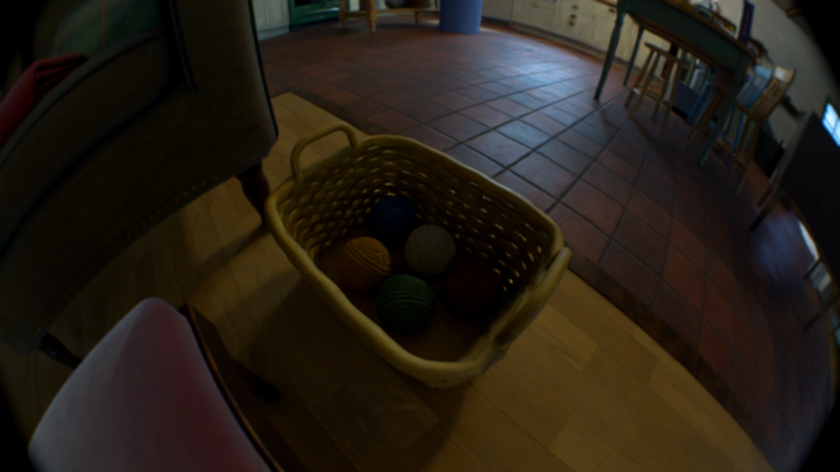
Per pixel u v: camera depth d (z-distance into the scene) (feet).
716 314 1.300
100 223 0.698
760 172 4.430
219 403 0.407
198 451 0.272
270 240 1.678
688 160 3.044
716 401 0.864
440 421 1.051
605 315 1.384
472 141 2.539
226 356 0.627
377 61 4.539
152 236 1.650
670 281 1.530
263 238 1.687
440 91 3.431
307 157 2.304
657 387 1.049
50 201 0.404
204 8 0.590
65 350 0.637
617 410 1.011
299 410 1.039
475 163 2.291
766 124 4.321
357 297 1.409
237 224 1.762
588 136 2.898
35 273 0.353
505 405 1.094
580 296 1.474
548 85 4.176
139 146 0.737
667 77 3.164
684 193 2.344
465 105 3.136
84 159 0.546
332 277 1.481
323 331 1.310
